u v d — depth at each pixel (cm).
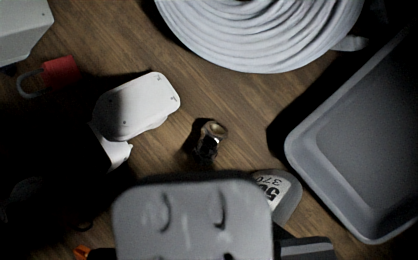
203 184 9.7
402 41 21.1
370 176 27.2
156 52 35.1
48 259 62.3
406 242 27.5
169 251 9.8
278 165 32.3
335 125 27.5
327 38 20.6
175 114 36.8
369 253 30.1
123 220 9.8
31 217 65.6
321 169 28.8
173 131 37.8
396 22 22.2
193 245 9.7
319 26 20.3
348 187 28.6
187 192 9.7
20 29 37.7
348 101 26.1
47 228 66.4
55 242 65.5
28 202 67.1
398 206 26.4
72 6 39.6
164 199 9.9
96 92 42.6
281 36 21.8
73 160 51.7
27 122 56.5
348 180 28.5
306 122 26.0
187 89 34.7
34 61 48.5
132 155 43.2
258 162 33.4
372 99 25.0
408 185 25.5
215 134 32.0
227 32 23.9
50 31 43.8
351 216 27.5
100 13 37.4
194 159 34.2
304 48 21.2
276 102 30.1
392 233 25.0
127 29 36.1
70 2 39.5
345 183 28.7
